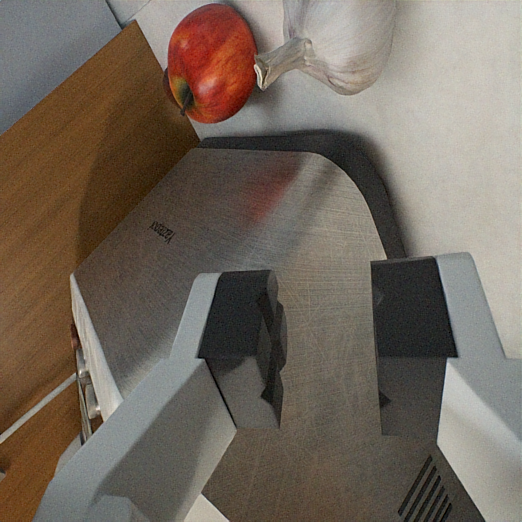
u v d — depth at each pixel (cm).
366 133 23.6
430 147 20.5
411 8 16.8
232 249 21.2
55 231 39.2
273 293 6.5
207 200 27.8
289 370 20.9
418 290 5.2
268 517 22.1
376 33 15.2
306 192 21.5
